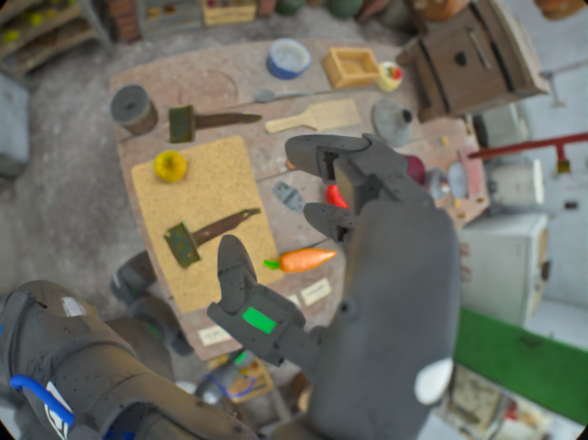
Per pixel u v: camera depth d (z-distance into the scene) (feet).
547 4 1.338
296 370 4.489
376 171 0.279
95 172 3.127
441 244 0.176
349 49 1.387
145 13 3.119
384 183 0.260
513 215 4.725
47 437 0.221
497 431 4.923
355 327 0.165
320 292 1.528
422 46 1.431
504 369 3.526
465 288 5.690
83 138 2.994
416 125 1.834
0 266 2.191
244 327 0.263
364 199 0.310
